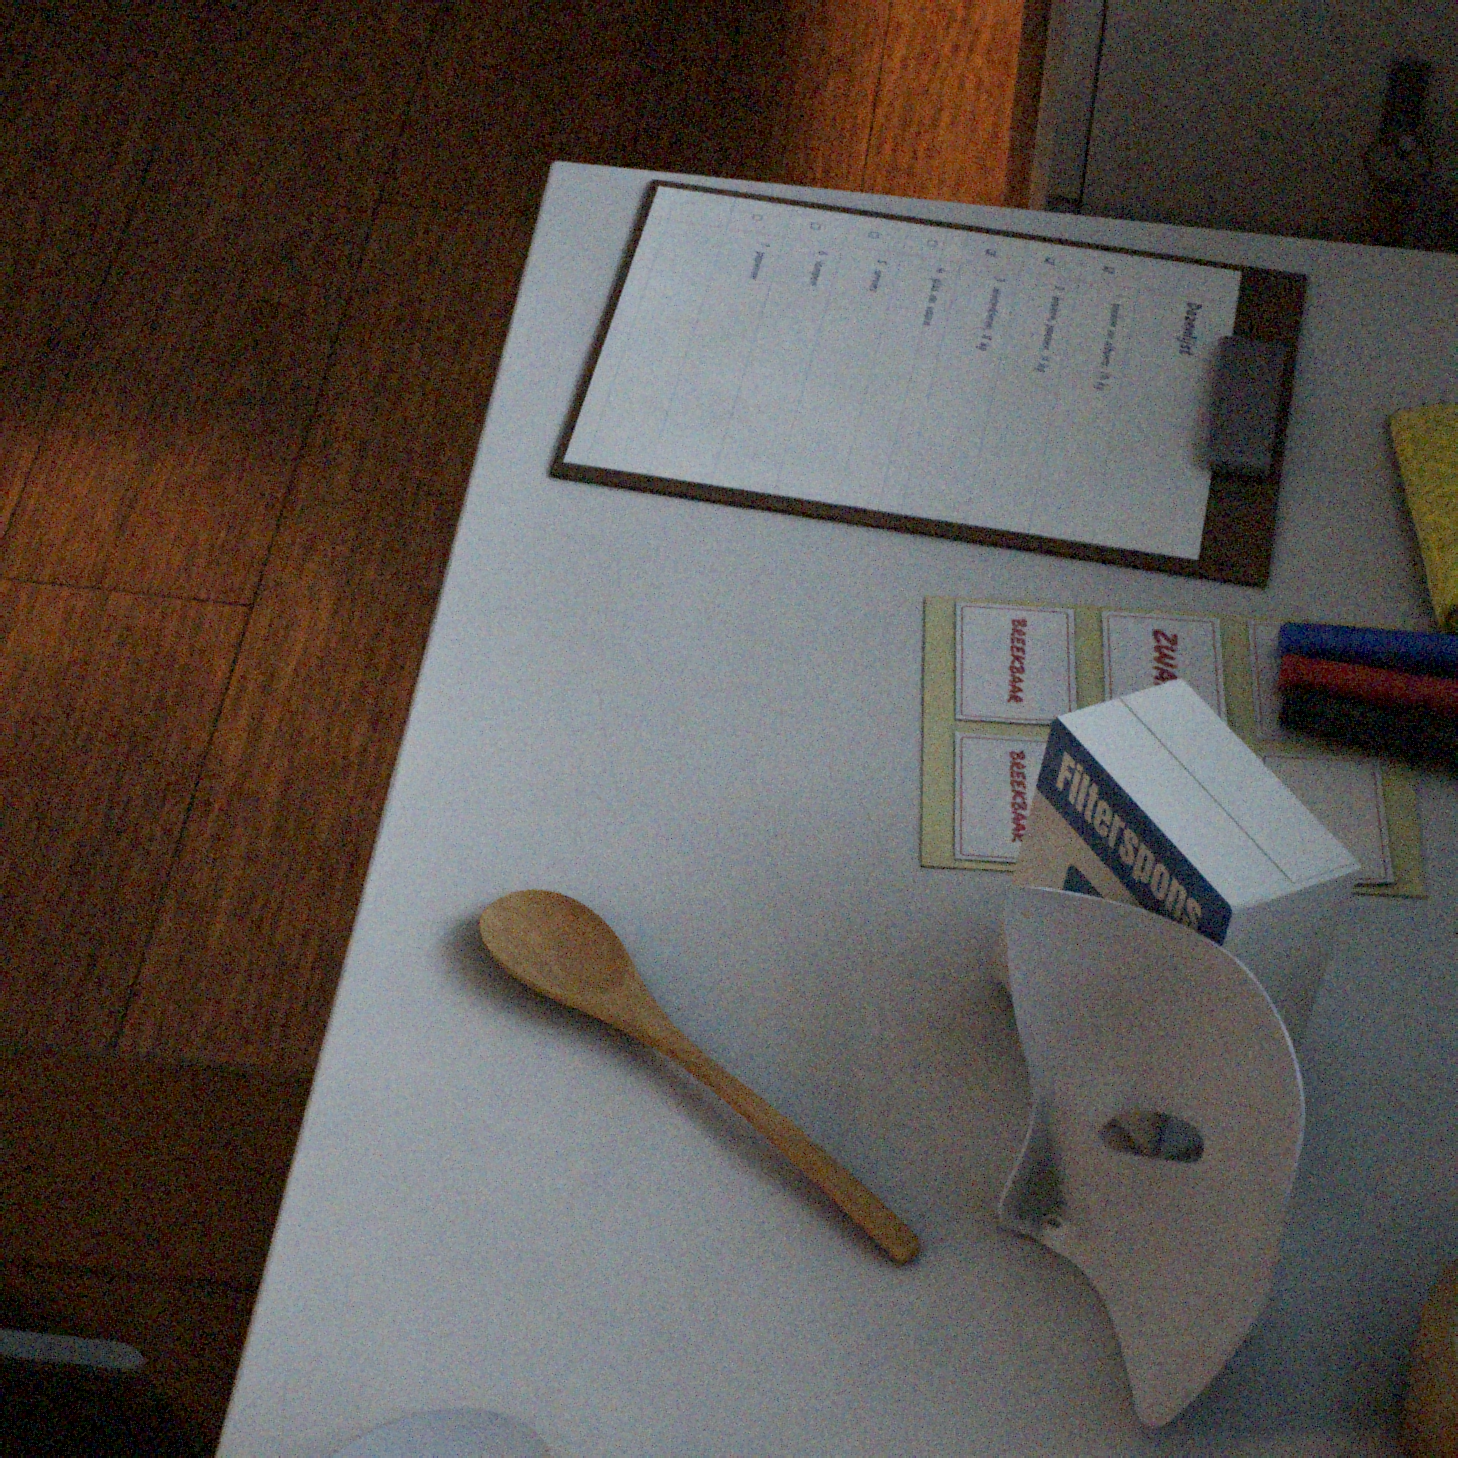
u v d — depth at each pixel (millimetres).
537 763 1527
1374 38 1842
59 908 2478
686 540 1629
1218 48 1856
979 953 1462
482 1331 1323
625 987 1423
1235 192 1914
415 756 1527
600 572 1611
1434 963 1468
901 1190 1376
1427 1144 1402
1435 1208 1380
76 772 2568
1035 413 1694
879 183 3096
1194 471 1670
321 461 2813
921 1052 1424
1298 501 1665
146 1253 1848
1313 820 1338
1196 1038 1323
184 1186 1812
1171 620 1602
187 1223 1830
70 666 2643
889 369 1713
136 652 2656
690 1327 1328
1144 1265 1335
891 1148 1390
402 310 2948
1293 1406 1314
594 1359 1316
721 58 3216
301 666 2653
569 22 3245
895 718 1554
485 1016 1428
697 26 3249
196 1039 2401
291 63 3183
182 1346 1897
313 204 3042
